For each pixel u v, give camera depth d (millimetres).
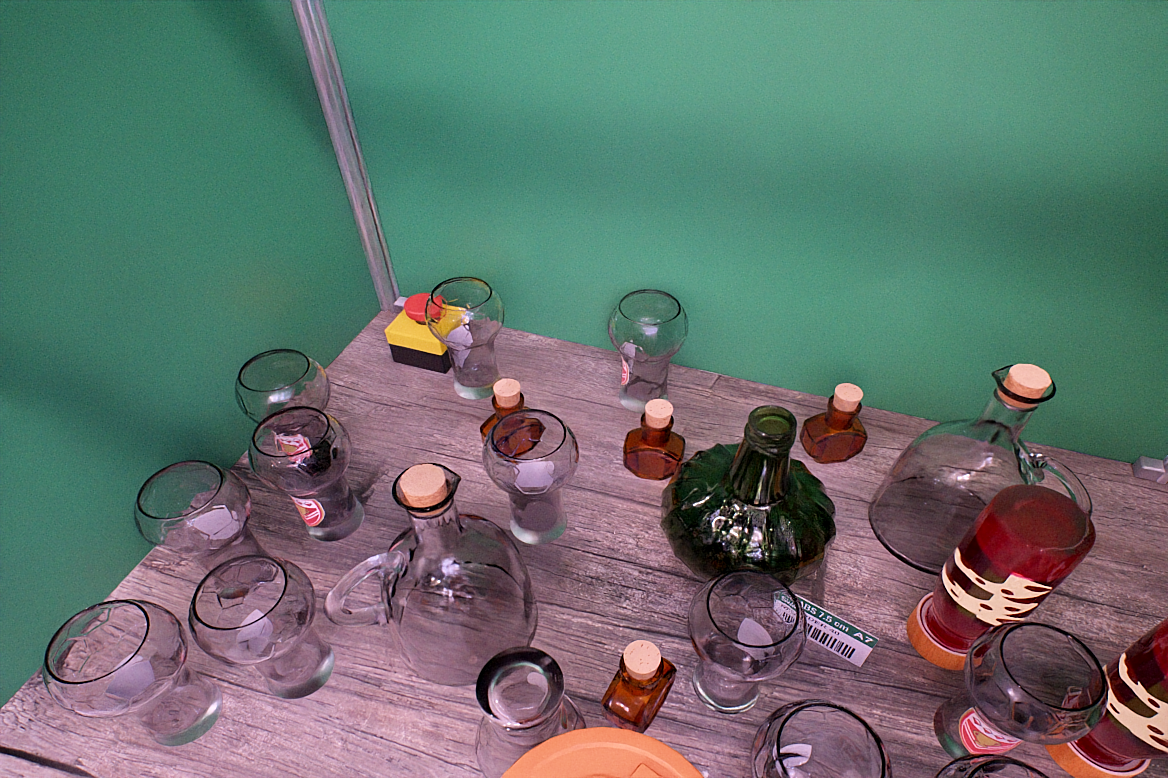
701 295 774
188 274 631
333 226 799
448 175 767
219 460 728
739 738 556
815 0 540
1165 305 621
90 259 543
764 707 573
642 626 622
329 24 684
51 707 572
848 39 552
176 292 625
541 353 875
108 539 626
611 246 765
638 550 677
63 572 592
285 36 664
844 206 650
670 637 615
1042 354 693
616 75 630
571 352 877
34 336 518
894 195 628
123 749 550
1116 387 693
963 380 744
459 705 574
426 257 865
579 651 606
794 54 572
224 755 547
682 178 681
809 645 610
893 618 628
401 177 789
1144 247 592
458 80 682
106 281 560
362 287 881
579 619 627
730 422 794
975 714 502
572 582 653
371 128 755
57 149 499
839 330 749
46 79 481
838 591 647
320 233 782
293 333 783
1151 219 575
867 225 656
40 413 538
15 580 554
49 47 477
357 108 742
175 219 604
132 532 648
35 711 570
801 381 816
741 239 708
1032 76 530
